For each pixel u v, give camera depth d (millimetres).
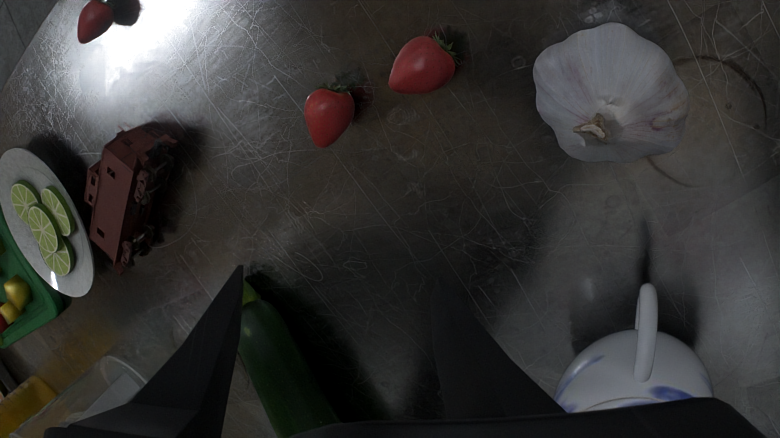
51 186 379
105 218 329
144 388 113
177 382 117
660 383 212
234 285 151
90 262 390
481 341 149
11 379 684
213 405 127
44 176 384
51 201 383
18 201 405
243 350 331
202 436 117
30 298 479
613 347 235
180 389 115
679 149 217
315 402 344
